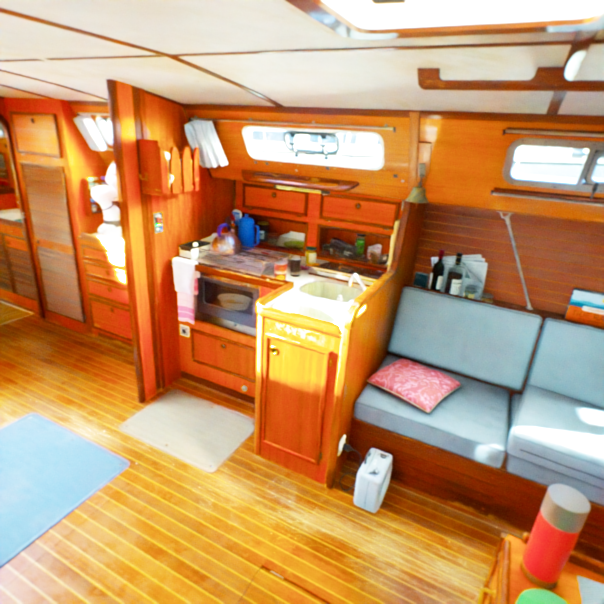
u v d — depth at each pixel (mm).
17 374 2961
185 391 2890
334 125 2119
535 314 2376
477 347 2417
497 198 2069
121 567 1711
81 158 3080
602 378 2142
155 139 2352
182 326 2872
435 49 1117
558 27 822
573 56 1045
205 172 2790
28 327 3643
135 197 2306
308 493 2126
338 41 1107
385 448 2195
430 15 900
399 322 2636
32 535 1815
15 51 1596
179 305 2718
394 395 2209
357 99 1844
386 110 1964
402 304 2628
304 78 1595
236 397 2848
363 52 1208
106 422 2540
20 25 1151
